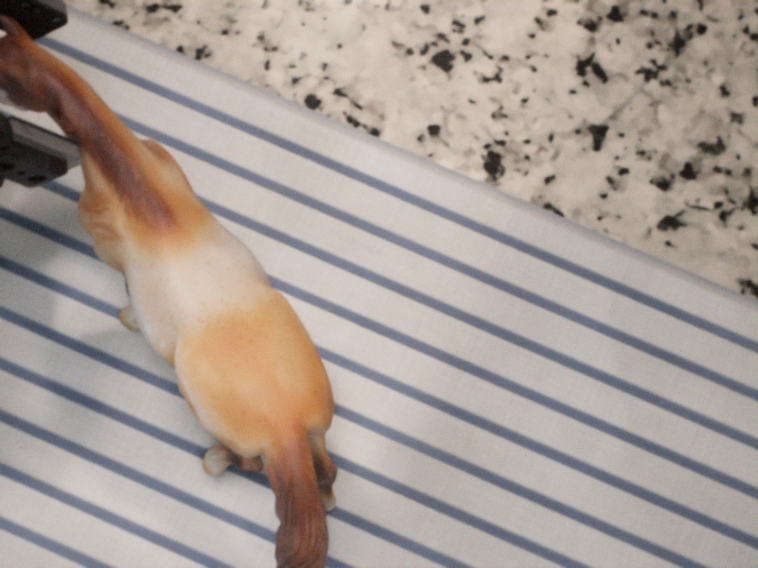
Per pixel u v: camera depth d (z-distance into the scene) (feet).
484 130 3.038
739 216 3.020
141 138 2.995
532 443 2.883
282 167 2.995
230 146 3.000
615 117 3.059
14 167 2.416
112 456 2.836
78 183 2.965
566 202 3.009
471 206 2.994
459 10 3.100
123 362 2.882
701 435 2.903
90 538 2.797
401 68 3.062
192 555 2.799
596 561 2.833
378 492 2.845
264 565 2.801
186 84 3.028
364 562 2.811
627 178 3.028
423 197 2.994
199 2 3.076
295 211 2.973
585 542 2.841
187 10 3.070
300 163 2.999
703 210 3.019
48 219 2.944
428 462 2.864
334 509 2.833
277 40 3.064
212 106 3.019
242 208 2.969
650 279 2.975
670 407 2.914
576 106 3.061
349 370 2.900
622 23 3.112
